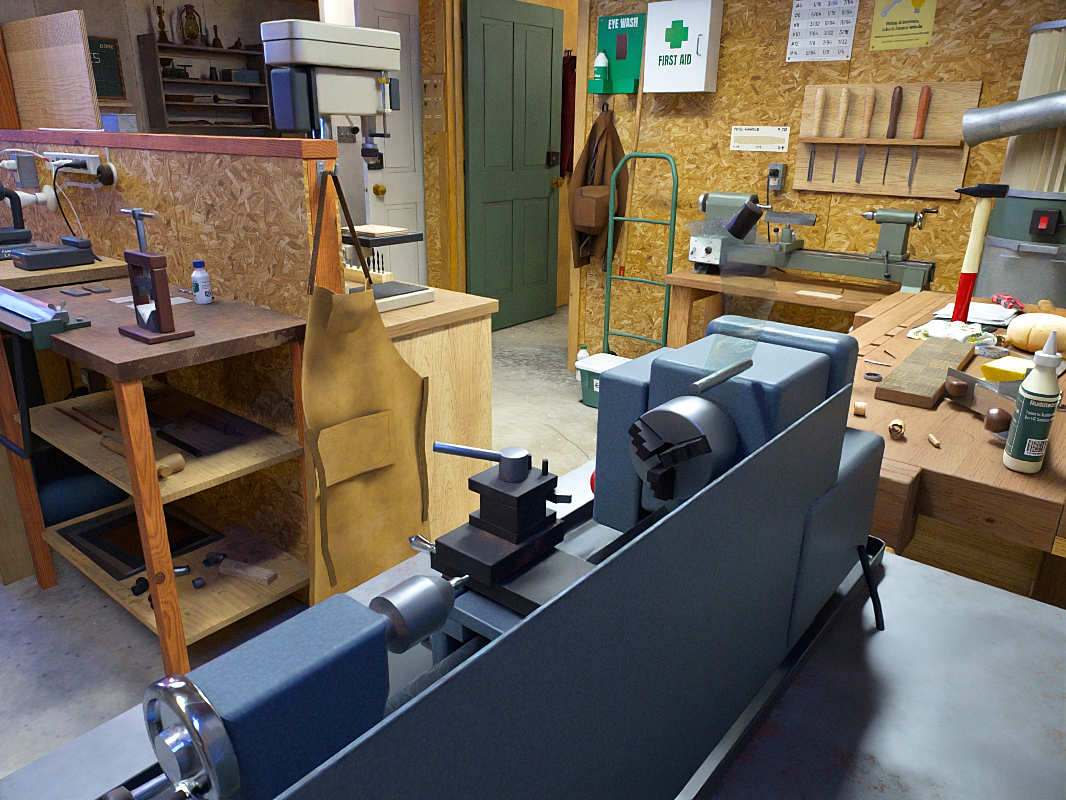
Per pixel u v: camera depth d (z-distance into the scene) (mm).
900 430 1125
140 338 1583
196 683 338
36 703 1780
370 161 2044
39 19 2488
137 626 2057
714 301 3527
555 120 5063
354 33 1844
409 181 4593
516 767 316
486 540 557
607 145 3687
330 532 1944
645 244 3777
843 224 3161
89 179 2344
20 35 2610
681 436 626
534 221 5133
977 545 1242
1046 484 977
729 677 510
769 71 3194
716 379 581
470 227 4668
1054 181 2370
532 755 324
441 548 555
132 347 1549
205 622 1787
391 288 2206
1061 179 2347
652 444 629
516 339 4894
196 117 6141
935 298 2069
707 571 435
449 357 2164
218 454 1815
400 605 407
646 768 430
